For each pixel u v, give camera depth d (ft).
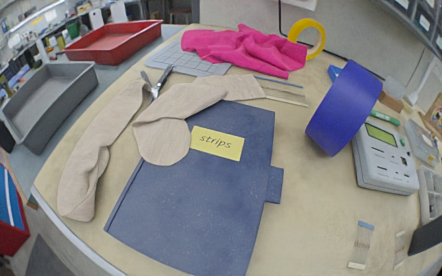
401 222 0.315
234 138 0.612
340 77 0.409
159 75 0.983
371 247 0.311
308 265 0.345
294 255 0.378
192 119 0.673
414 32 0.448
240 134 0.625
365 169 0.466
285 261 0.370
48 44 2.446
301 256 0.372
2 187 1.708
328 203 0.479
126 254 0.384
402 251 0.206
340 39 1.221
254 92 0.851
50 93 1.157
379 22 0.819
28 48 1.556
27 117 0.952
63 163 0.576
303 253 0.377
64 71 1.236
